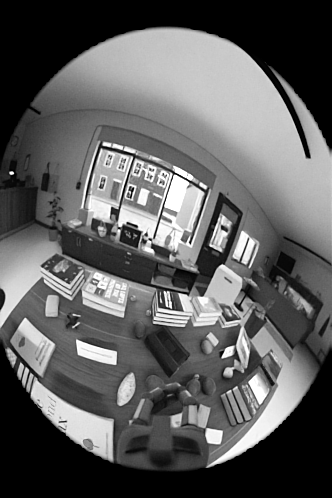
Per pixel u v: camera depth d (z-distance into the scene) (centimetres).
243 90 36.2
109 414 11.4
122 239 173.9
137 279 190.7
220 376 33.2
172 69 43.9
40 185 127.9
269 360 28.7
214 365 38.9
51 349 15.1
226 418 13.7
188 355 38.3
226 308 79.6
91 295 41.4
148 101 106.5
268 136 67.5
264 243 332.9
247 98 42.4
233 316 72.0
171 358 34.3
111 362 26.9
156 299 57.4
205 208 244.4
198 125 135.1
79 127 119.8
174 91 79.1
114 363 27.3
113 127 143.4
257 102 37.9
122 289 53.5
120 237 172.6
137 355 34.9
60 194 159.9
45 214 157.9
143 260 181.8
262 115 48.1
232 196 246.7
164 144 180.0
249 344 50.4
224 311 74.9
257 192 219.1
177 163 198.3
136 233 177.2
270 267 403.7
